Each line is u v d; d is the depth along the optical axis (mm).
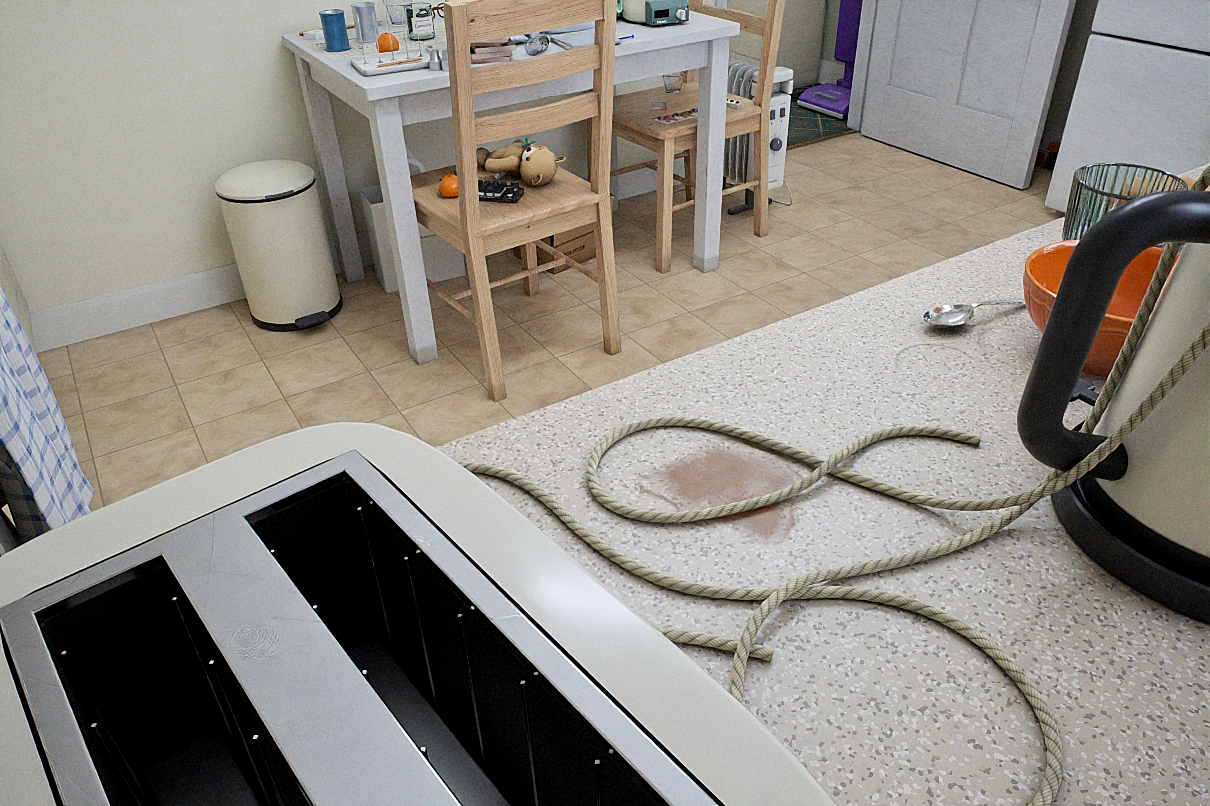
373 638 311
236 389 2347
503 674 232
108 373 2431
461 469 277
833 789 388
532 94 2249
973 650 448
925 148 3658
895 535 519
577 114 2044
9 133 2264
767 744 194
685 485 561
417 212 2260
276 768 219
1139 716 414
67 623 238
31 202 2361
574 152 3189
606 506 542
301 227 2468
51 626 235
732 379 662
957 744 404
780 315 2601
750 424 614
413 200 2190
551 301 2712
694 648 454
